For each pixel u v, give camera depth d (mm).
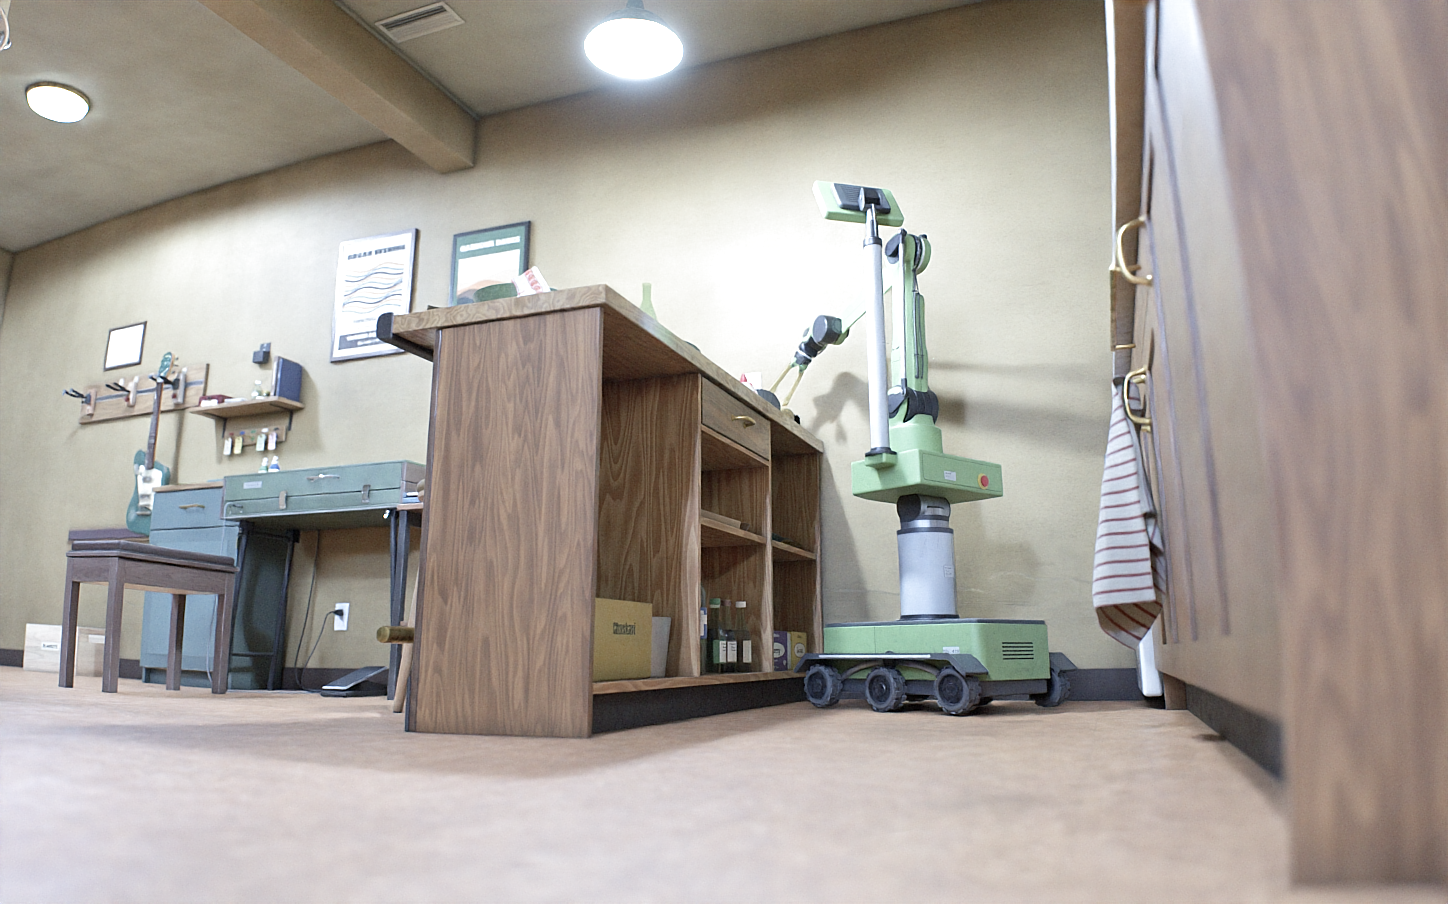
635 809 986
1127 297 1977
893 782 1180
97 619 4783
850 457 3529
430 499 2090
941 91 3714
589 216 4182
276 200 4916
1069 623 3144
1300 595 594
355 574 4219
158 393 4701
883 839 815
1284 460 614
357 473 3740
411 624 2712
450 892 626
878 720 2270
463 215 4437
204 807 911
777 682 3028
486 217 4386
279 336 4695
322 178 4825
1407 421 590
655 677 2282
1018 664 2525
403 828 864
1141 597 1717
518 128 4431
